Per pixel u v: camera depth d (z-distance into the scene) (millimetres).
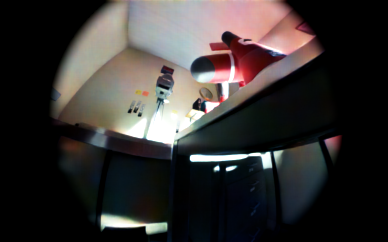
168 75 684
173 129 910
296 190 321
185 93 1240
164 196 573
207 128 90
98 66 619
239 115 58
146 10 605
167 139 828
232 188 339
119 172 481
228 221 245
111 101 644
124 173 499
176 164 141
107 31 484
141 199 472
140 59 1048
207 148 80
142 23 748
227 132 64
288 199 337
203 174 501
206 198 399
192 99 1264
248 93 53
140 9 575
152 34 923
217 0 544
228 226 231
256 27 747
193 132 121
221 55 272
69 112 366
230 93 1358
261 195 430
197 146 97
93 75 584
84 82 504
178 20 784
